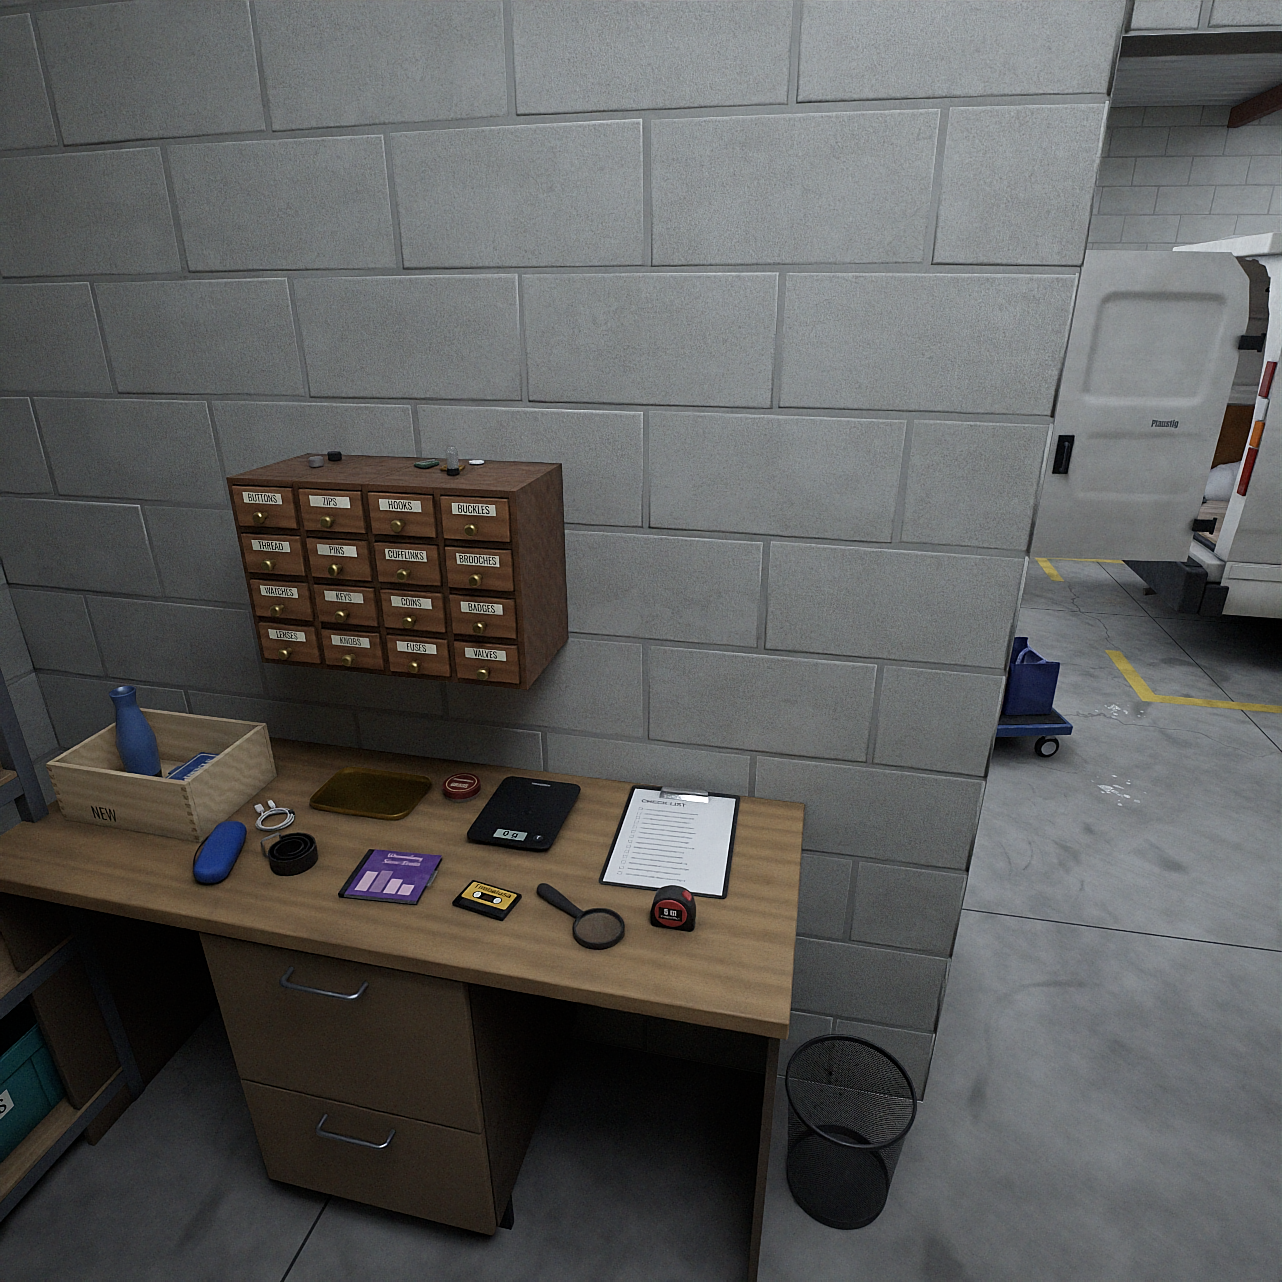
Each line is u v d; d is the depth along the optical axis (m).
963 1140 1.811
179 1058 2.005
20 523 1.837
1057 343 1.254
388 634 1.437
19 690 1.972
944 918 1.694
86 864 1.469
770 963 1.255
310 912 1.358
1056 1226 1.634
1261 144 6.562
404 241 1.412
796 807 1.643
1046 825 2.911
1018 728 3.247
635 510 1.506
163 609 1.840
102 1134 1.807
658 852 1.502
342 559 1.394
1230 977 2.244
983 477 1.352
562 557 1.551
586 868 1.467
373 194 1.394
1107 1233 1.620
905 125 1.190
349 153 1.377
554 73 1.264
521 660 1.398
